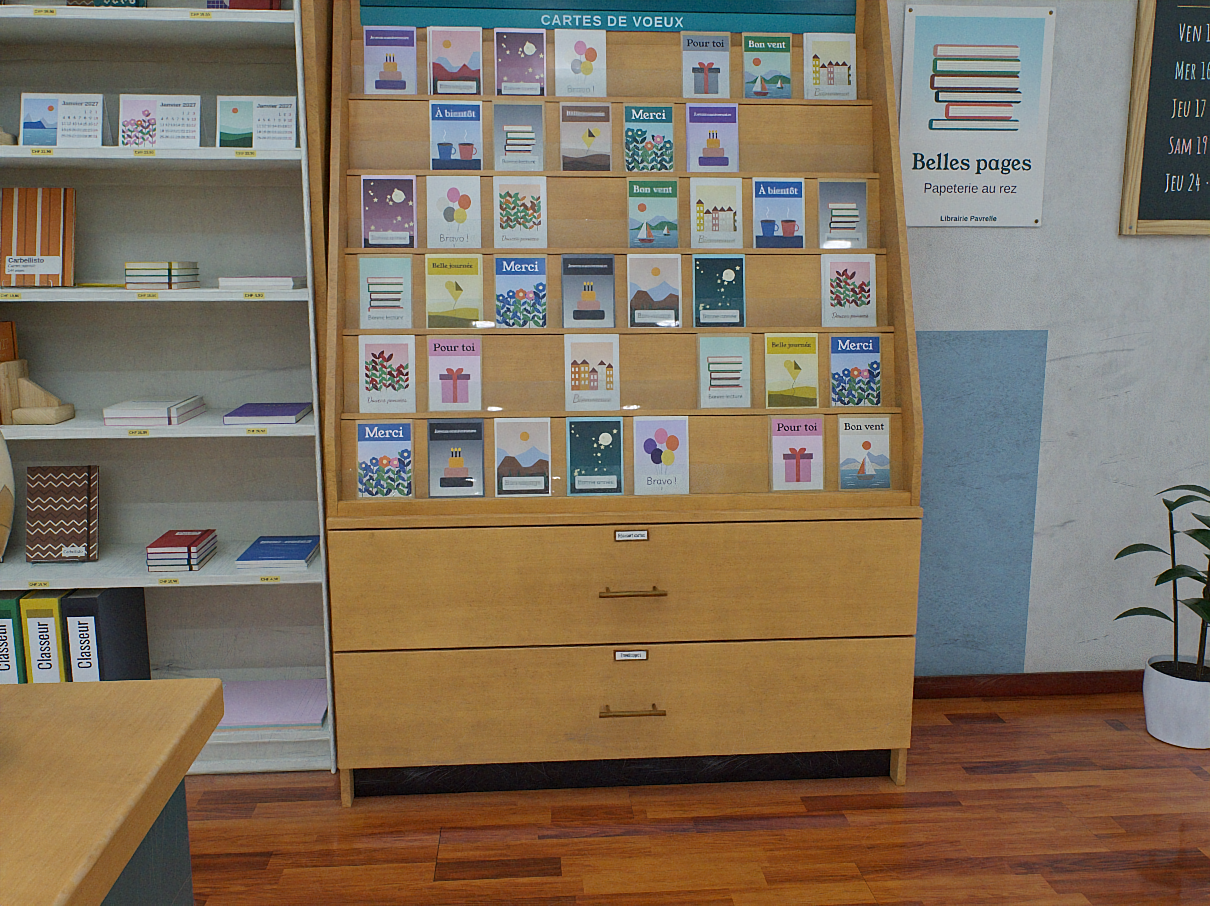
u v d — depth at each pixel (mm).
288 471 2544
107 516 2528
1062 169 2584
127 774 677
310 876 1984
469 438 2187
